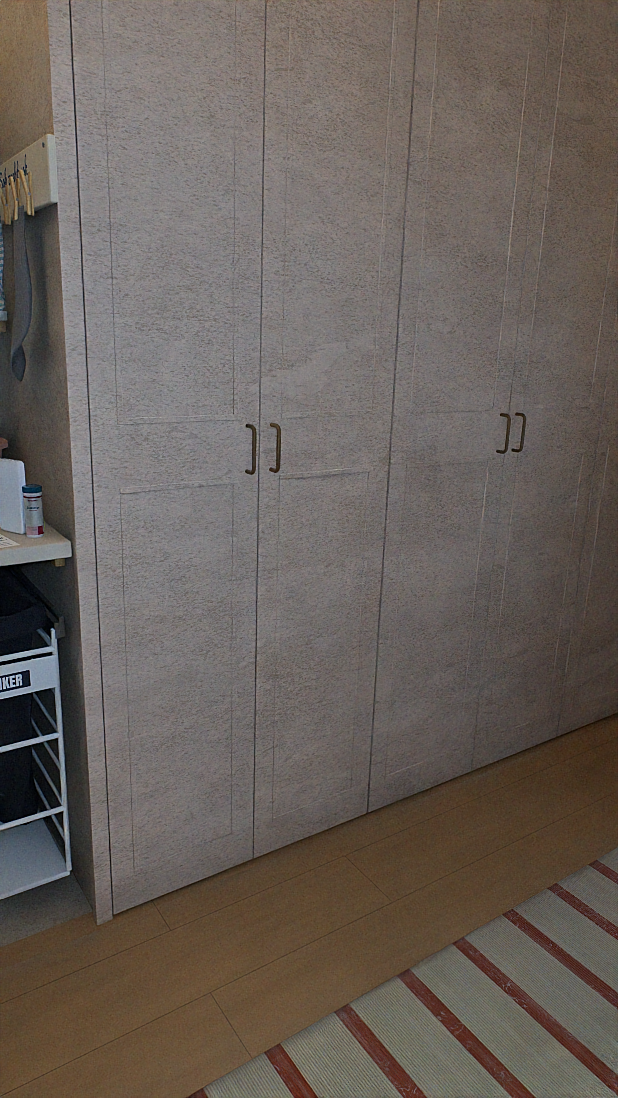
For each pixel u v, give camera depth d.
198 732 1.692
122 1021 1.443
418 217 1.677
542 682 2.389
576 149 1.894
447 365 1.834
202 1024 1.443
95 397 1.377
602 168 1.963
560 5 1.752
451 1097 1.316
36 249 1.426
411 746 2.112
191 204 1.387
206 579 1.605
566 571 2.313
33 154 1.277
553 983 1.557
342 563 1.804
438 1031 1.440
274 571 1.699
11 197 1.425
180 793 1.707
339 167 1.537
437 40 1.588
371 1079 1.343
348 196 1.566
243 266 1.474
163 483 1.494
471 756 2.278
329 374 1.649
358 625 1.884
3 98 1.480
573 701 2.510
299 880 1.831
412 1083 1.338
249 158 1.427
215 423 1.525
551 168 1.859
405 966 1.592
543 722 2.448
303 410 1.635
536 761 2.385
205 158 1.380
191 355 1.460
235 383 1.524
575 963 1.609
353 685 1.926
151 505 1.492
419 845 1.972
